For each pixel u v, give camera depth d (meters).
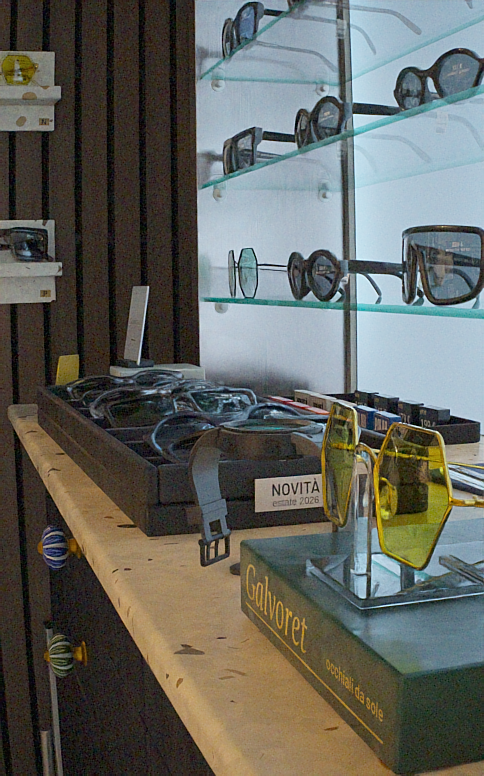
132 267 1.629
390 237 1.195
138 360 1.203
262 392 1.292
